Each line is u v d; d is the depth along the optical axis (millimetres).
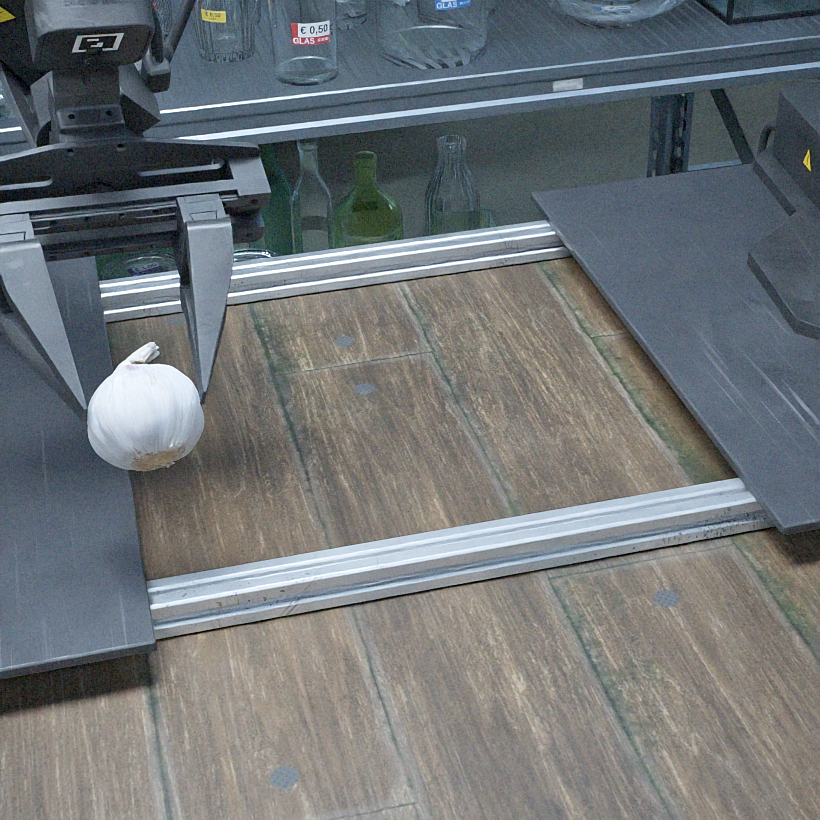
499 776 601
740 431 755
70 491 727
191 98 1493
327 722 628
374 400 837
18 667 625
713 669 649
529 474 774
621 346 879
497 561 702
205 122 1483
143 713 636
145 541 736
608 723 623
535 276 955
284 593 677
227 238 644
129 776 606
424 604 690
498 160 3127
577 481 768
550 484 766
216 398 844
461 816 584
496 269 964
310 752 614
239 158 679
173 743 621
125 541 693
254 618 680
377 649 665
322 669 656
